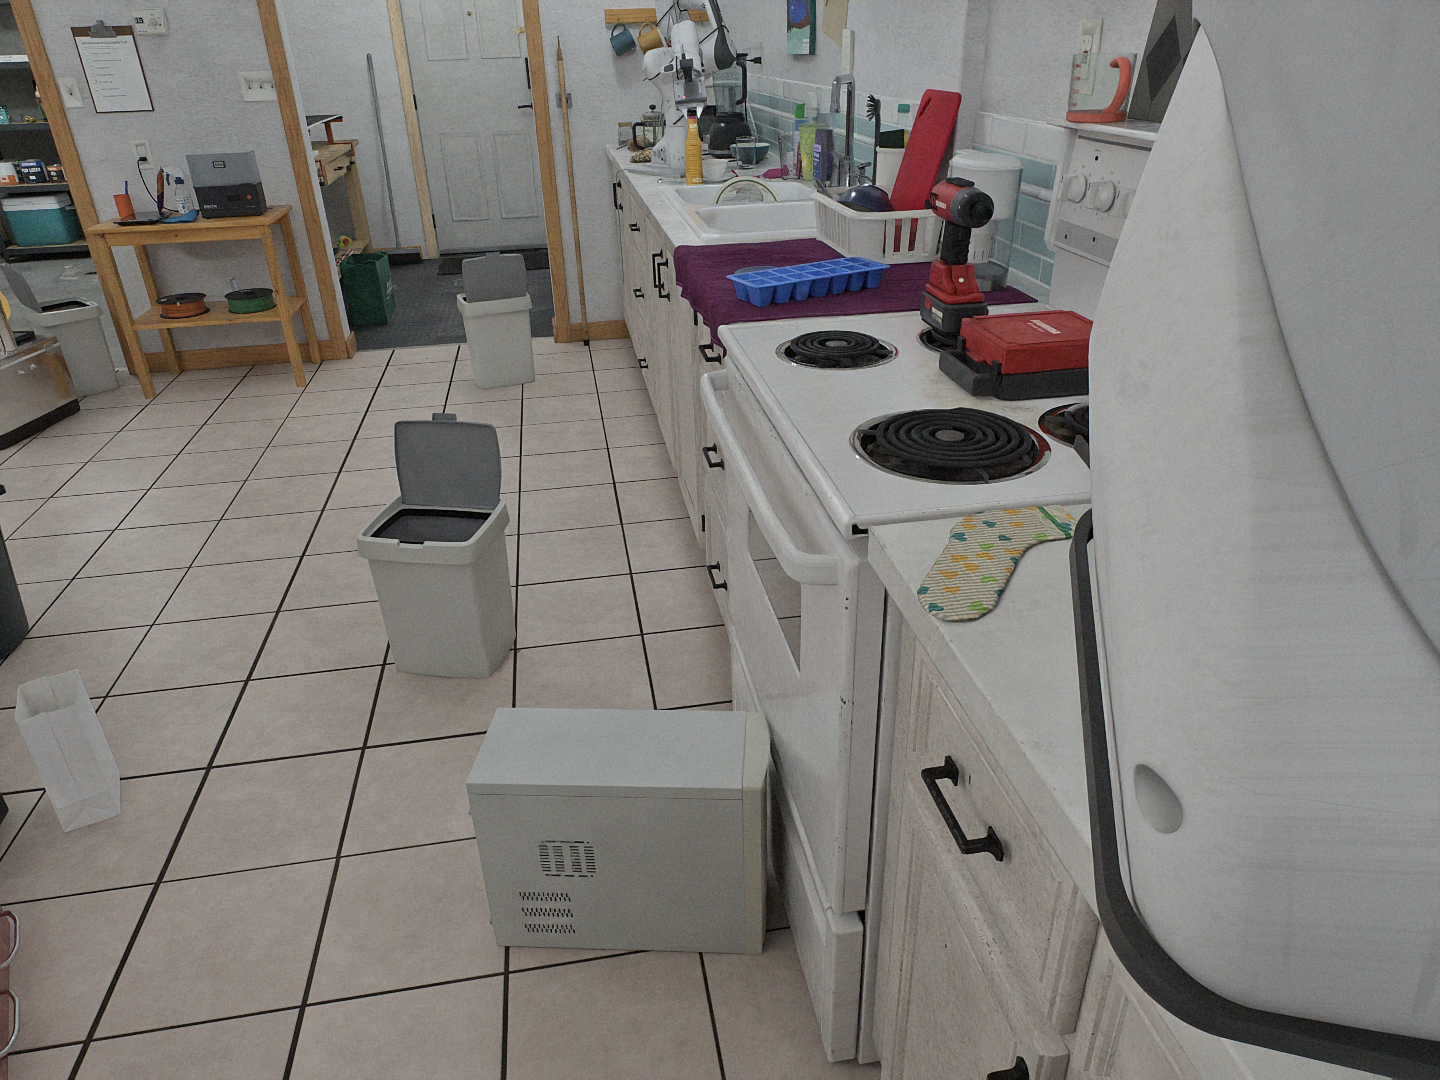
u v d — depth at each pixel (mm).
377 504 3186
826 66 3094
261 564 2837
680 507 3106
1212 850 98
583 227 4590
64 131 4043
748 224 2677
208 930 1667
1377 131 72
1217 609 95
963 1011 929
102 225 3930
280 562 2845
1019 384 1270
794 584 1793
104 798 1897
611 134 4426
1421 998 98
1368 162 73
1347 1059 105
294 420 3918
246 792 1972
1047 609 822
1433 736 88
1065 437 1241
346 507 3171
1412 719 89
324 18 6010
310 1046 1469
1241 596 93
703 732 1544
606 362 4505
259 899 1724
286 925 1672
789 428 1200
